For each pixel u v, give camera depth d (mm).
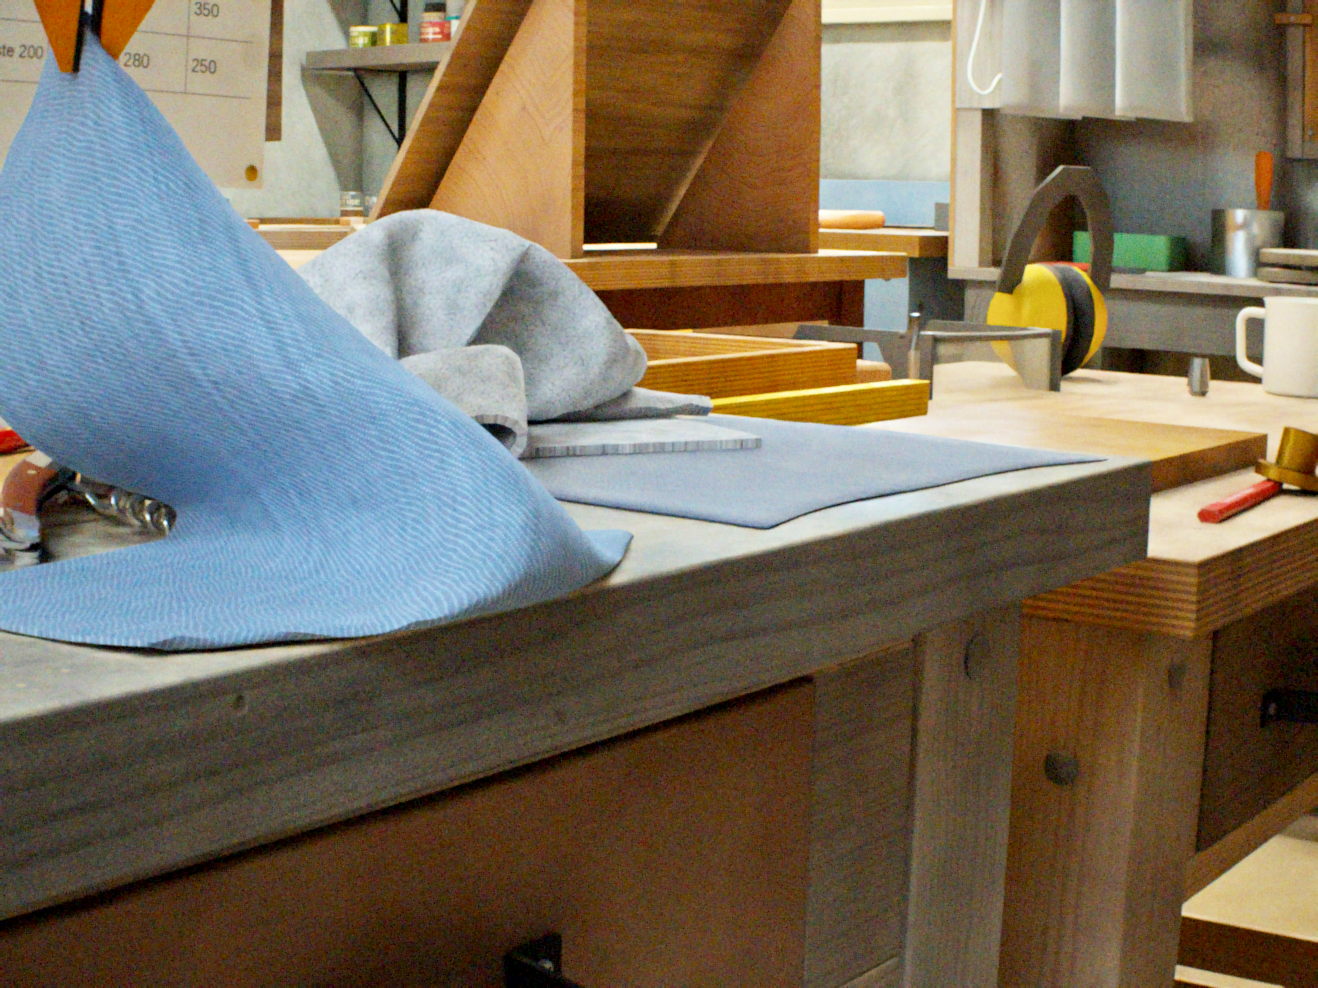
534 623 511
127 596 491
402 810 544
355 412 498
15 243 541
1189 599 864
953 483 729
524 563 485
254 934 500
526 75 1585
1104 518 777
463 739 494
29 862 392
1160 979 994
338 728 459
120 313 516
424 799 554
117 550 554
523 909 584
